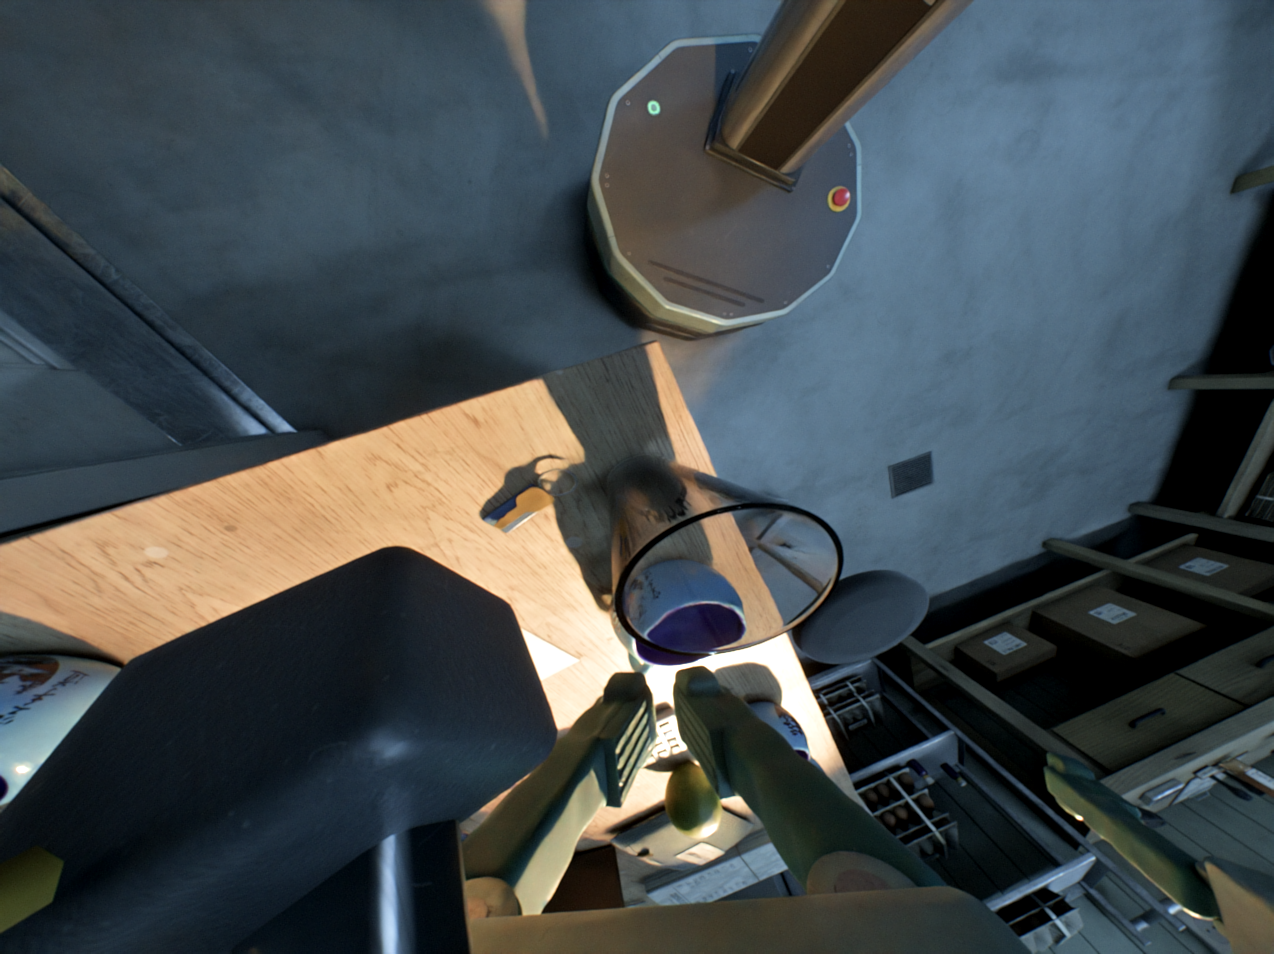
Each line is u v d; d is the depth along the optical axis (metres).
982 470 1.380
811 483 1.208
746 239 0.608
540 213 0.727
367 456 0.205
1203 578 1.399
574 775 0.088
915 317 1.027
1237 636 1.492
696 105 0.517
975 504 1.461
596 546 0.270
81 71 0.530
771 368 0.992
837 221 0.630
